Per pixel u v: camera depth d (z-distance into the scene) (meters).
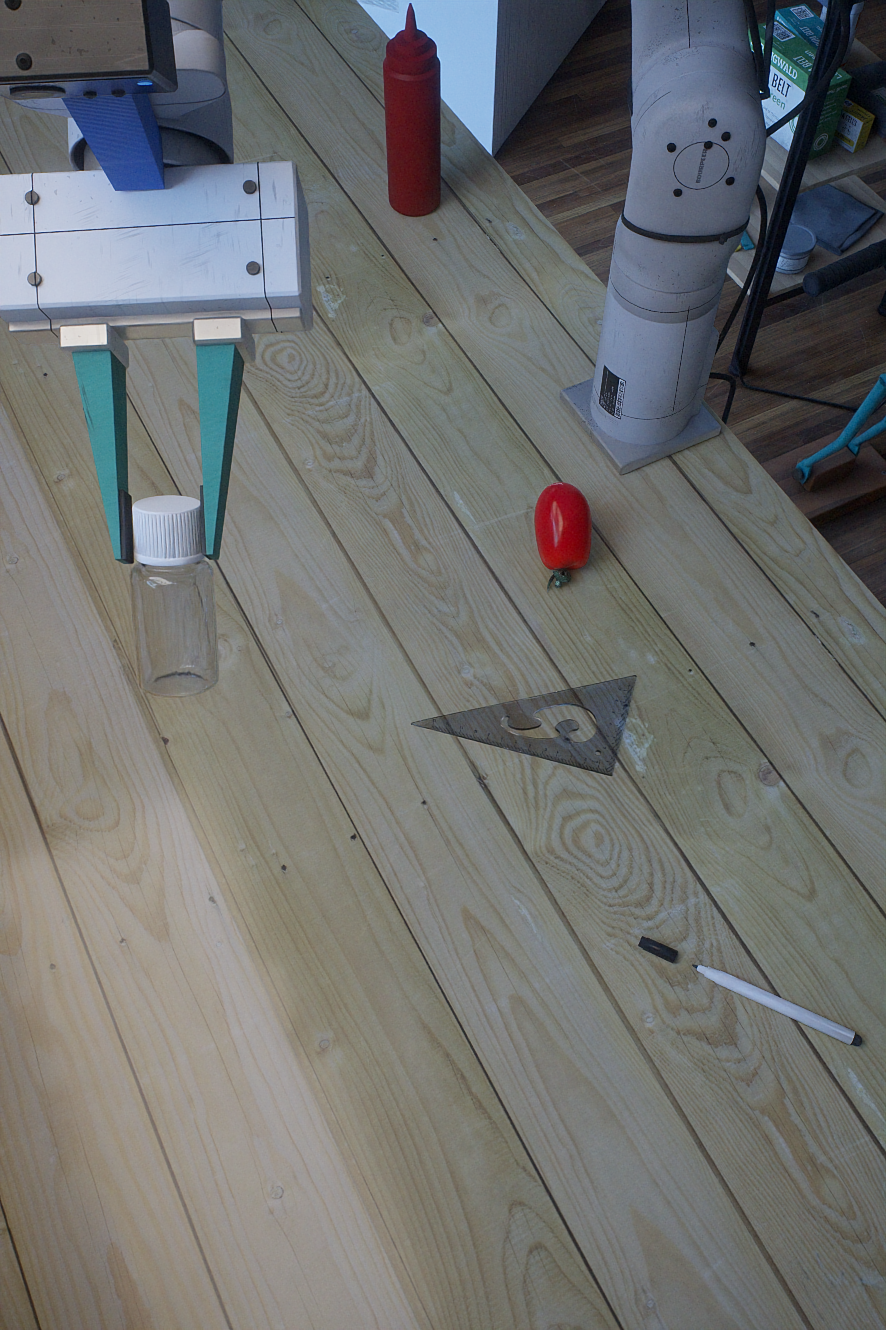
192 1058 0.803
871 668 0.966
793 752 0.926
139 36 0.416
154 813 0.897
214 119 0.543
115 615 0.991
